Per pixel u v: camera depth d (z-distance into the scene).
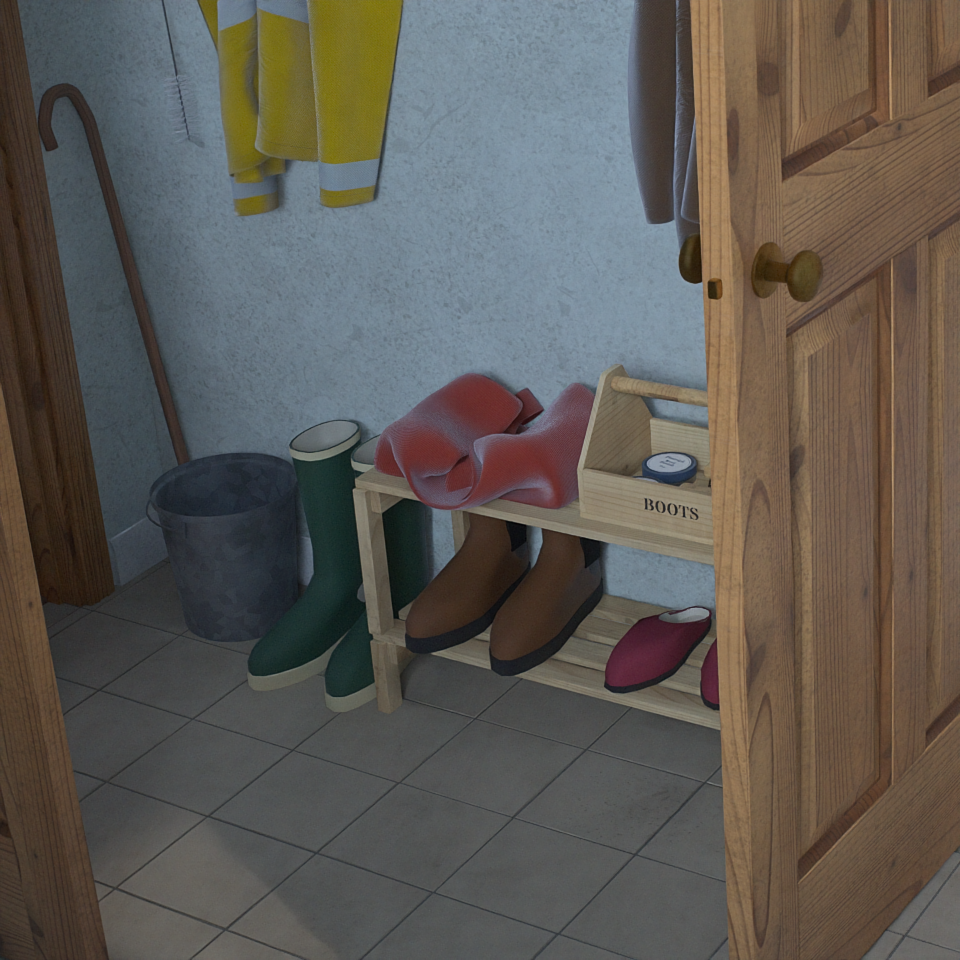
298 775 3.293
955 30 2.485
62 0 3.560
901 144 2.421
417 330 3.496
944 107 2.493
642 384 3.071
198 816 3.213
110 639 3.732
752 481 2.287
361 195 3.355
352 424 3.584
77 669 3.646
